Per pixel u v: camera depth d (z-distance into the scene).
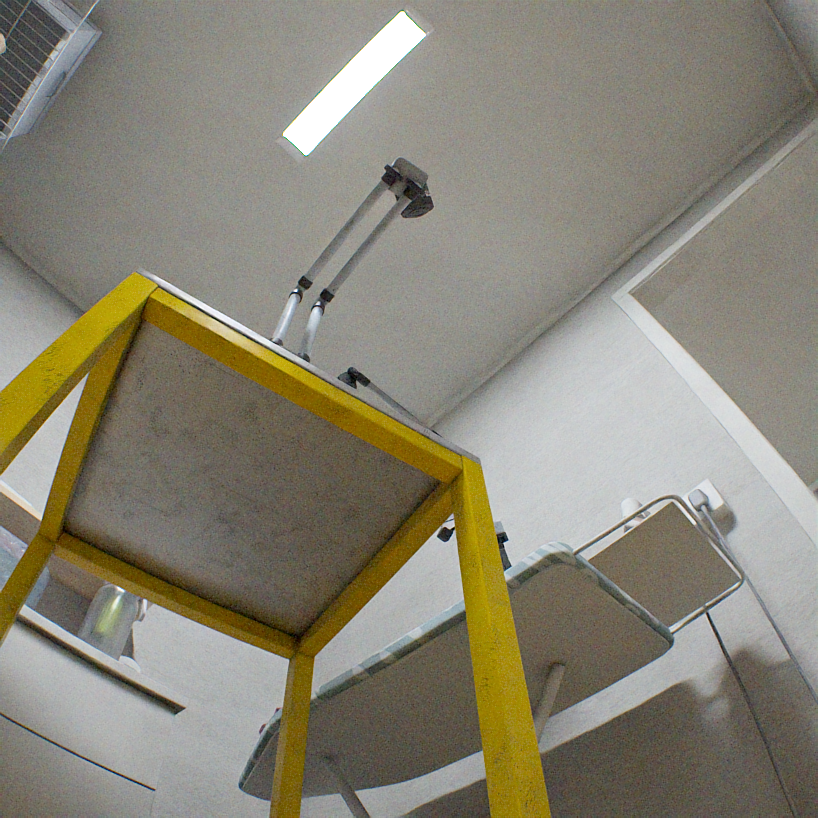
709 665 0.913
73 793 0.651
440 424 2.310
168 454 0.729
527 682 0.945
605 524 1.338
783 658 0.815
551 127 1.827
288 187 1.897
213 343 0.619
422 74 1.728
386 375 2.280
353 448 0.734
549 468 1.634
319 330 2.172
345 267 0.978
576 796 0.920
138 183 1.849
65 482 0.709
